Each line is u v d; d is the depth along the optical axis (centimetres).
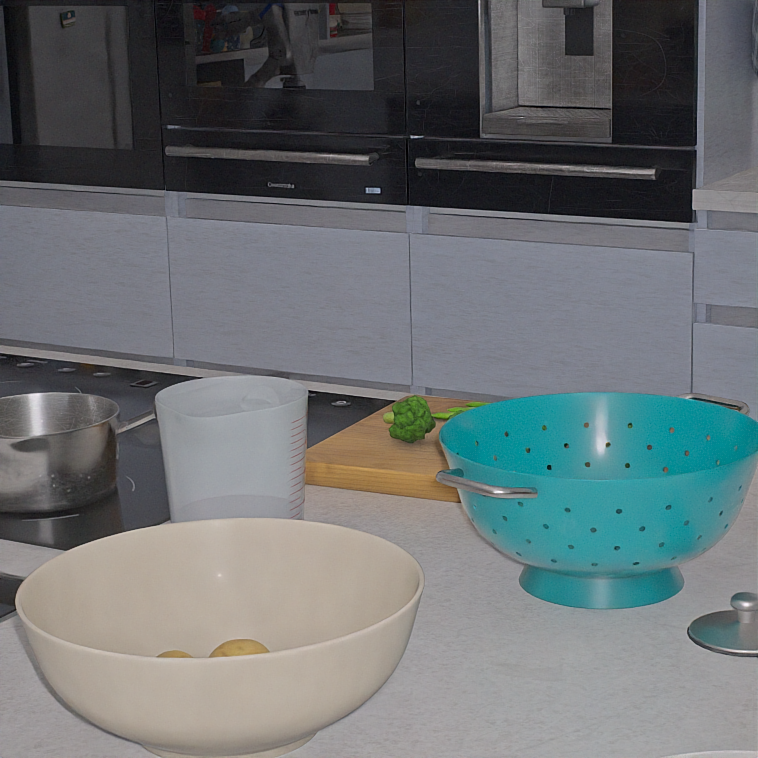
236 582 127.2
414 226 377.2
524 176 360.0
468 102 362.6
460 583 141.7
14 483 158.7
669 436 148.2
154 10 395.4
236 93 389.3
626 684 122.5
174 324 410.9
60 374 209.0
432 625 133.5
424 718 118.1
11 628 135.1
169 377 206.3
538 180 358.7
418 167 364.9
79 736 116.9
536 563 134.2
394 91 370.3
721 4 346.0
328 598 125.1
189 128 400.2
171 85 397.2
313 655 105.2
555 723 116.9
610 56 362.8
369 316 384.8
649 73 342.6
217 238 399.9
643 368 356.2
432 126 367.7
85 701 108.0
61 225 420.9
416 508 159.9
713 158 350.3
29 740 116.5
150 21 396.3
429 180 370.7
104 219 414.3
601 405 150.2
